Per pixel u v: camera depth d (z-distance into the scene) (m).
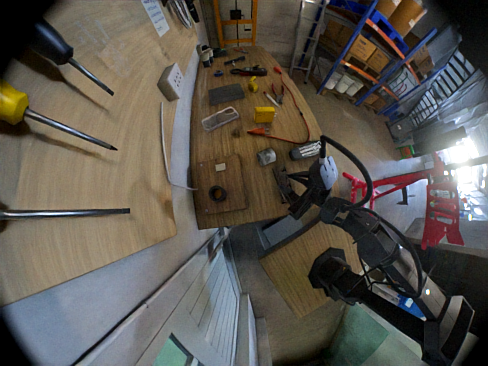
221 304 0.529
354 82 0.851
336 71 0.787
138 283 0.084
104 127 0.054
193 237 0.297
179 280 0.174
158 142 0.170
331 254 0.321
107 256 0.052
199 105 0.371
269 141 0.355
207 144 0.354
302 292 0.318
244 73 0.365
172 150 0.249
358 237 0.127
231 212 0.337
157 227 0.149
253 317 0.940
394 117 1.146
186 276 0.203
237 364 0.230
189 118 0.359
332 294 0.264
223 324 0.427
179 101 0.267
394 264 0.056
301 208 0.216
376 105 1.092
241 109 0.367
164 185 0.188
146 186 0.138
